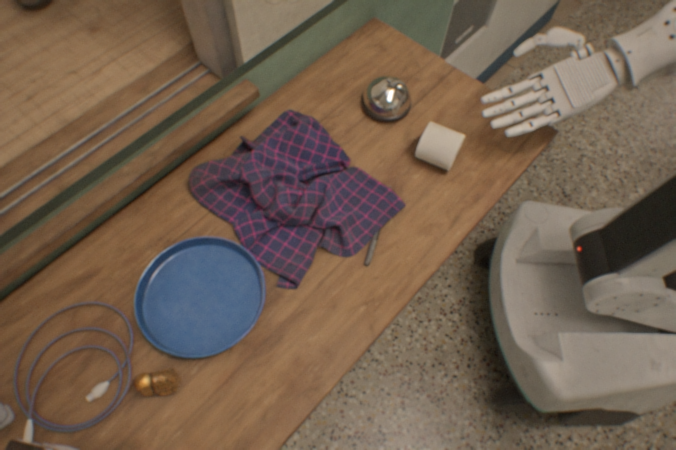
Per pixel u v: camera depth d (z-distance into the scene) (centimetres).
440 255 71.5
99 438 58.6
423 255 71.4
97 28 80.8
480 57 182.6
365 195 75.4
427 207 75.3
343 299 67.8
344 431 143.3
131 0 84.3
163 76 76.5
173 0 84.7
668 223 88.8
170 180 75.8
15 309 65.5
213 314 65.6
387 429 144.0
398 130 82.1
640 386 115.9
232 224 72.6
